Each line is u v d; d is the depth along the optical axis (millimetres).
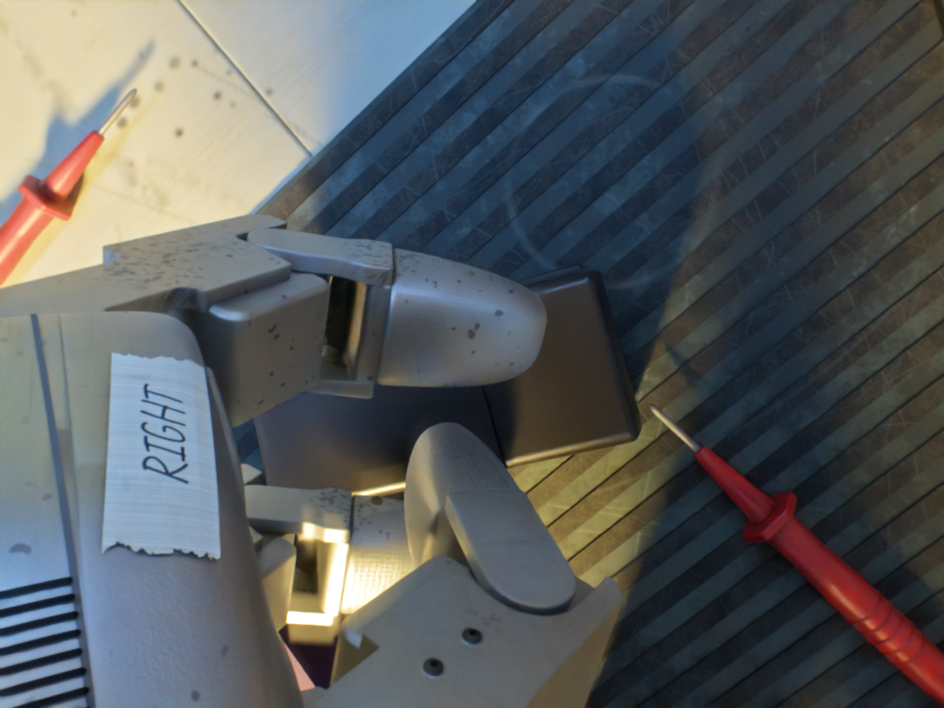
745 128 219
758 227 220
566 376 188
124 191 251
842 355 219
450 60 229
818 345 220
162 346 96
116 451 78
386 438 197
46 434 78
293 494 169
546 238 229
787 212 219
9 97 254
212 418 90
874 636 213
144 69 247
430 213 234
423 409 195
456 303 143
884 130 213
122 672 65
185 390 90
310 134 240
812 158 216
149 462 79
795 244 218
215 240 134
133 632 67
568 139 226
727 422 225
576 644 107
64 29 250
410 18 233
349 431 199
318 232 239
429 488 140
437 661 99
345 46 236
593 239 227
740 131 219
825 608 225
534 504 235
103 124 239
